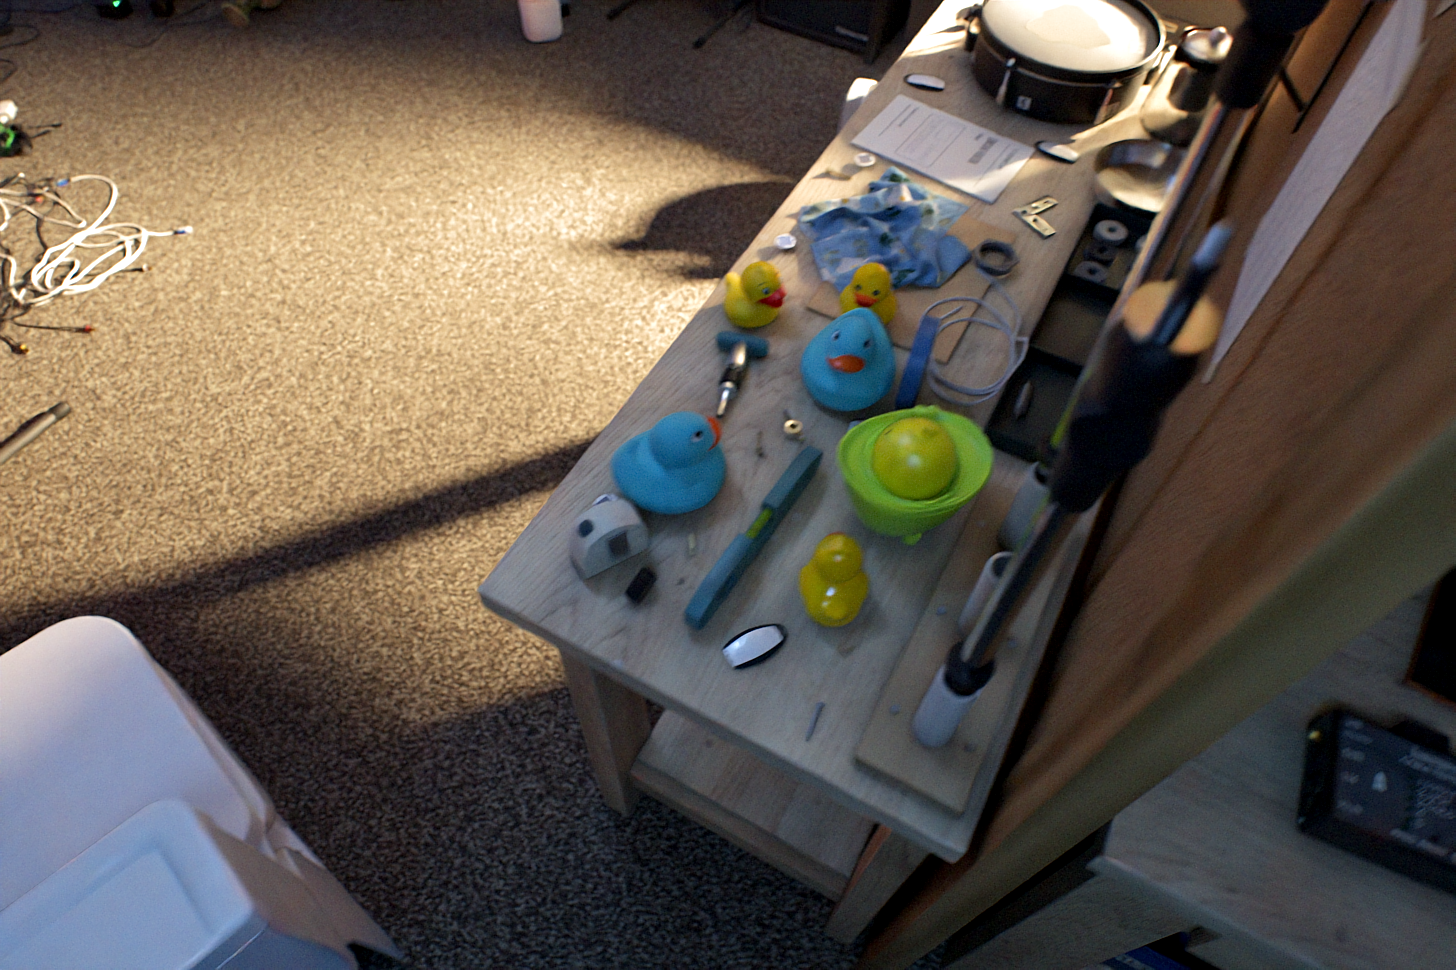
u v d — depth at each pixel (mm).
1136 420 425
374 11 2908
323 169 2475
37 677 1199
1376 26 755
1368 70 698
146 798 1118
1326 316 504
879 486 859
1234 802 739
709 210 2416
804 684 851
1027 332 1103
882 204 1198
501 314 2194
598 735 1243
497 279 2258
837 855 1341
